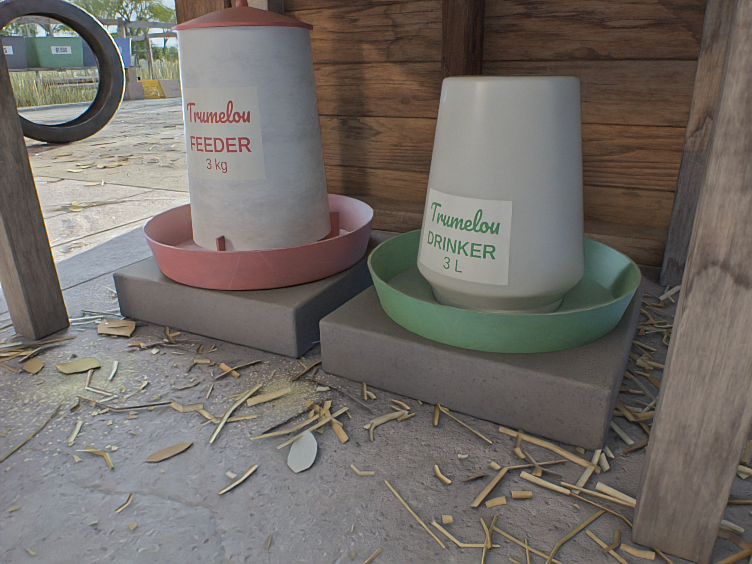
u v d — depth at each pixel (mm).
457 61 839
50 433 461
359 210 761
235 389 522
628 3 784
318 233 662
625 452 422
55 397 513
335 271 631
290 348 570
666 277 734
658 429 311
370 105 1033
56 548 348
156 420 477
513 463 418
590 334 464
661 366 535
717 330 278
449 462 421
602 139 863
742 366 278
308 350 592
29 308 608
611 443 437
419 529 360
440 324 464
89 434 460
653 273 786
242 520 370
